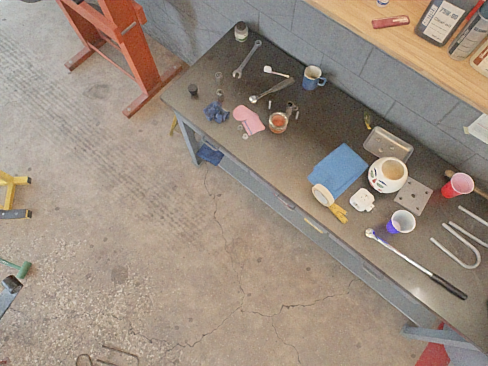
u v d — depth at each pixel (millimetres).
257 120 1758
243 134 1748
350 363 2216
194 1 2163
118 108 2802
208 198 2561
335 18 1188
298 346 2247
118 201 2556
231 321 2294
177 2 2306
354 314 2307
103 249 2446
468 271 1534
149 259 2422
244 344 2251
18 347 2253
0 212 2475
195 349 2243
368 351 2238
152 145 2699
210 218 2513
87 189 2586
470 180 1548
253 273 2390
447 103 1467
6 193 2578
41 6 3128
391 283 1656
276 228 2488
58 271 2400
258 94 1822
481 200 1636
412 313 2100
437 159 1702
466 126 1491
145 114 2785
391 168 1629
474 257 1553
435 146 1704
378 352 2236
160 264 2411
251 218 2512
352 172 1666
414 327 2169
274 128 1688
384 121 1769
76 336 2270
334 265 2407
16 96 2838
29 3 3137
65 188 2589
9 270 2403
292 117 1778
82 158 2665
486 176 1630
